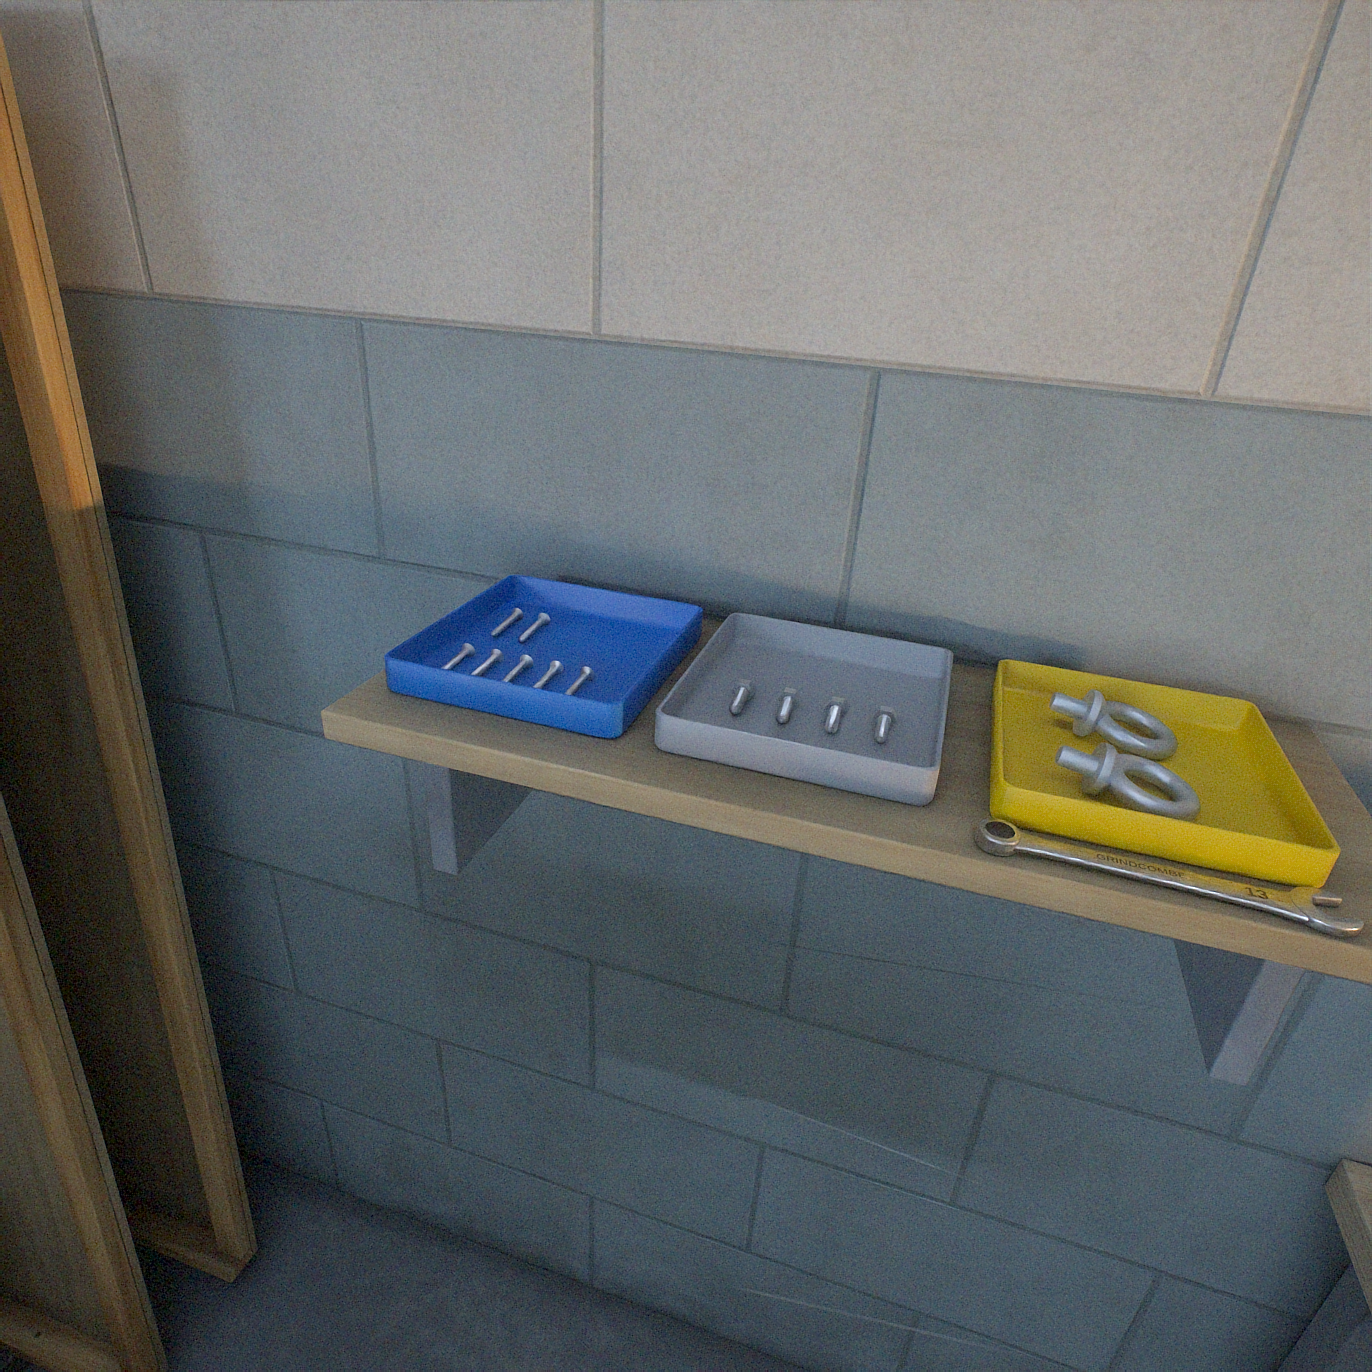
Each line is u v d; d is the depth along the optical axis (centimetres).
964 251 52.8
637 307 60.0
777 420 60.4
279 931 103.1
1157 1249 82.5
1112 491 55.9
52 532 72.9
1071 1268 87.1
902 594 63.0
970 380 55.7
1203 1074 72.6
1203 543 55.6
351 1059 110.1
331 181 62.7
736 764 48.9
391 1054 106.9
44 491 71.5
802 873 76.2
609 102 55.1
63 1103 81.0
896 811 46.3
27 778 89.5
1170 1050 72.6
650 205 57.0
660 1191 102.3
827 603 65.0
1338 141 45.7
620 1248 110.0
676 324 59.7
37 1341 102.1
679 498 65.0
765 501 63.1
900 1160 87.9
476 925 92.0
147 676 91.1
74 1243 95.0
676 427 62.8
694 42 52.4
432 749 50.6
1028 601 60.5
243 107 62.3
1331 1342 72.8
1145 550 56.8
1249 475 53.2
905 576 62.4
